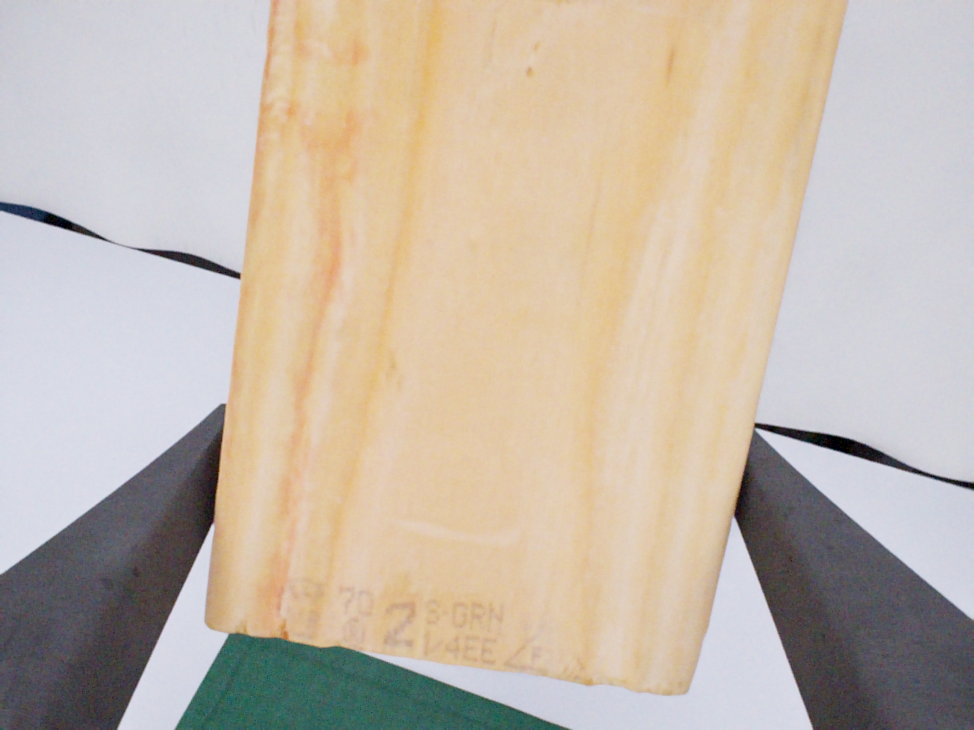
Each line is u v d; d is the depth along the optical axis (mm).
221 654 336
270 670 333
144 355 453
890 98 314
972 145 323
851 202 349
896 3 292
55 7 408
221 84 414
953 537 414
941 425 421
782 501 120
